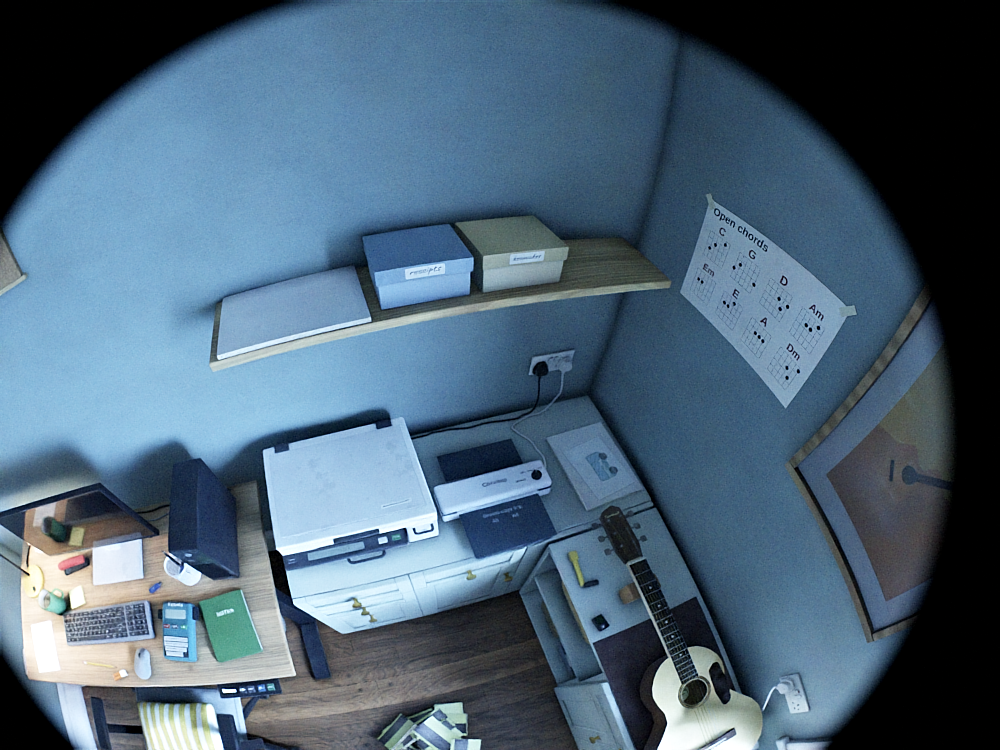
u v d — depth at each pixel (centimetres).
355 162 72.2
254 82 49.7
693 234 86.8
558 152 79.9
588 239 103.5
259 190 70.5
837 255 50.6
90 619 103.1
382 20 45.0
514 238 84.0
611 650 109.0
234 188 68.0
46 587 108.9
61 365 82.4
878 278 43.4
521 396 156.1
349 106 60.8
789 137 46.0
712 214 77.6
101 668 95.3
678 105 67.3
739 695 87.8
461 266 80.5
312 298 86.2
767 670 87.9
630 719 95.7
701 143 68.7
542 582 152.6
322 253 88.6
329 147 67.5
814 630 71.4
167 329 89.6
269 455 125.8
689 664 95.5
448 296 86.6
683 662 96.1
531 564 149.1
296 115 59.1
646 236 104.0
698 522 117.9
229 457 136.9
